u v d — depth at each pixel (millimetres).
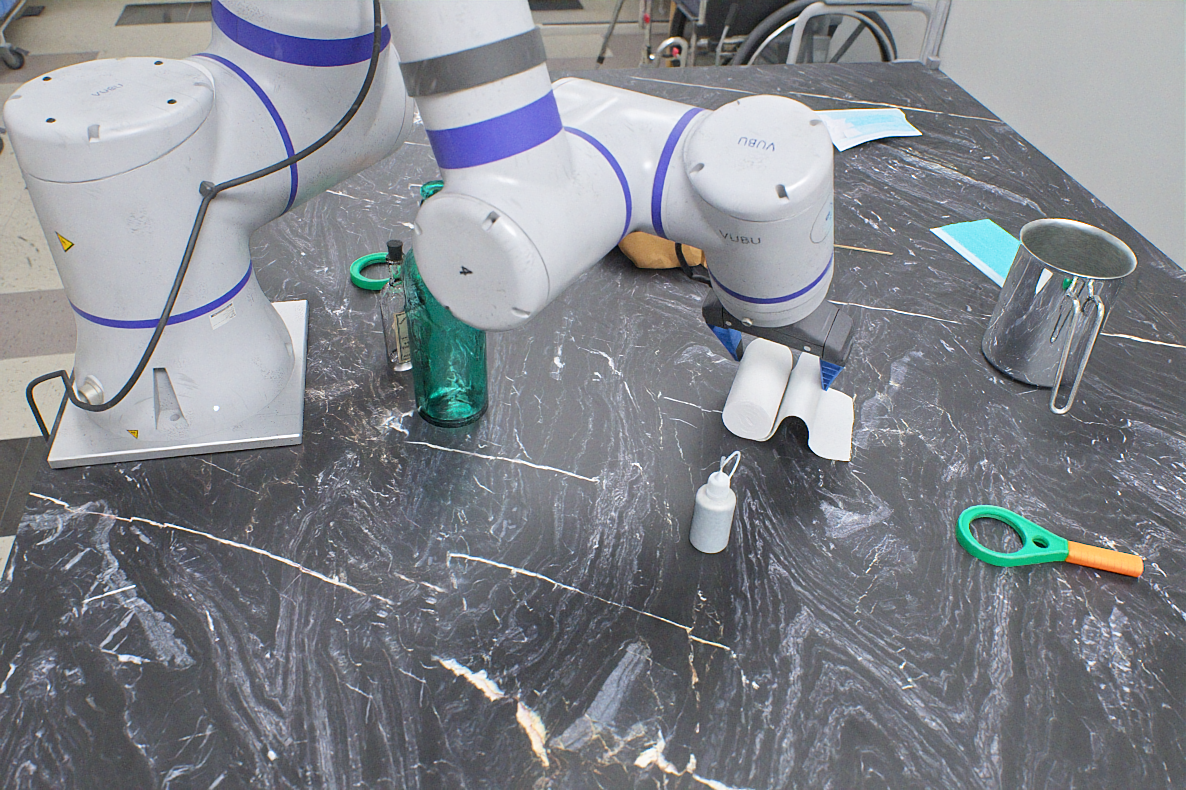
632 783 617
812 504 820
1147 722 666
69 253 731
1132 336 1041
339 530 774
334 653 683
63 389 2190
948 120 1478
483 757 627
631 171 651
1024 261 912
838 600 741
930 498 832
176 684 657
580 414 898
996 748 647
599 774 621
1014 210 1256
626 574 752
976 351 1005
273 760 618
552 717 652
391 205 1189
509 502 807
